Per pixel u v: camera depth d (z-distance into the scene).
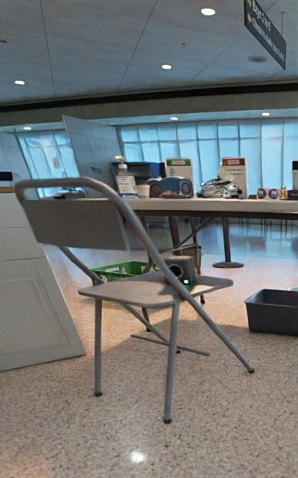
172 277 0.839
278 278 2.964
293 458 0.944
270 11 4.003
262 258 3.914
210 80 6.529
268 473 0.890
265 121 7.606
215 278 1.134
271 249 4.616
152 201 1.238
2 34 4.588
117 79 6.487
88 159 8.021
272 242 5.351
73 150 7.590
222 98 6.905
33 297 1.259
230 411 1.138
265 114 7.221
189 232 6.656
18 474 0.854
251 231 7.044
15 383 1.265
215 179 1.447
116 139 8.632
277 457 0.946
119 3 3.855
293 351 1.581
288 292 1.902
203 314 0.994
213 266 3.413
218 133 8.019
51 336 1.377
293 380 1.337
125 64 5.730
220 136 8.052
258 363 1.462
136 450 0.953
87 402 1.162
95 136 8.025
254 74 6.166
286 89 6.505
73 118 7.365
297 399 1.215
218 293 2.471
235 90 6.723
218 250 4.438
